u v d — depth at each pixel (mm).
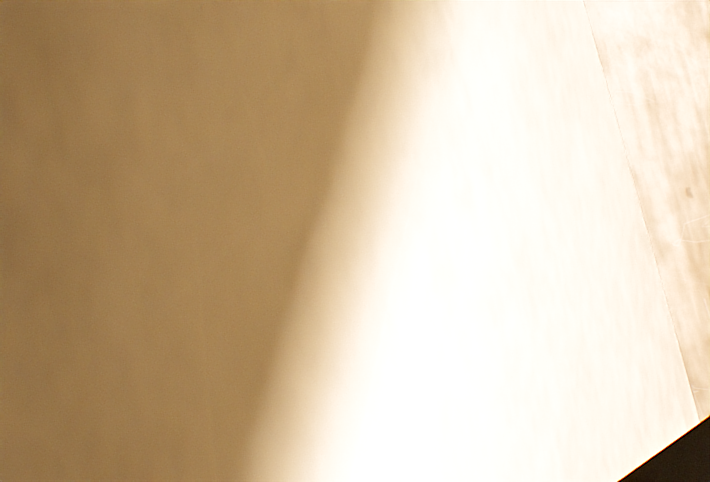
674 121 427
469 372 242
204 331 176
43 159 154
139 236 167
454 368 237
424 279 232
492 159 263
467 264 247
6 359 145
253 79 194
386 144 226
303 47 207
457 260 244
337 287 207
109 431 158
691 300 450
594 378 295
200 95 182
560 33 303
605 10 417
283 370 191
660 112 427
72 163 158
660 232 442
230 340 181
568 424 279
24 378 147
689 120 427
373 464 209
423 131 238
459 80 254
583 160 306
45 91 156
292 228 198
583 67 313
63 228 155
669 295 450
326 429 199
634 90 425
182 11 181
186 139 178
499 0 275
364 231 216
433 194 239
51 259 153
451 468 231
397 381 219
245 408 182
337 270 207
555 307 281
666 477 95
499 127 267
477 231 252
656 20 416
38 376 149
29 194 151
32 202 151
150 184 170
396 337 221
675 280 448
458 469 234
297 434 192
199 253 177
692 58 419
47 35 157
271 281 191
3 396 144
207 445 174
